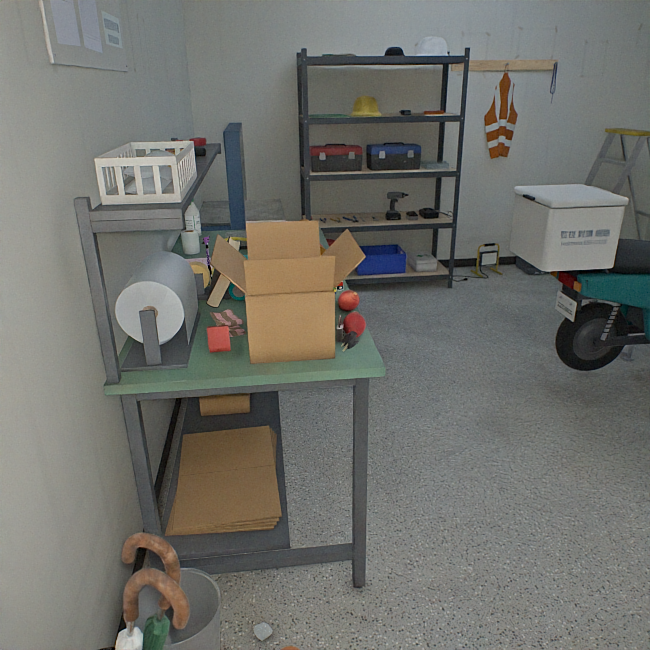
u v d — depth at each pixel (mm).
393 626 1772
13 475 1074
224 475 2119
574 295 3007
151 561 1750
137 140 2359
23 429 1129
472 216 5074
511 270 5130
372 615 1810
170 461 2566
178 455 2291
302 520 2209
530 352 3564
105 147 1858
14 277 1128
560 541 2093
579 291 2899
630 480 2409
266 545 1837
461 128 4215
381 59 3967
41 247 1274
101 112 1834
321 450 2631
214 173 4658
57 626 1240
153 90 2800
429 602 1853
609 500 2295
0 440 1031
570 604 1840
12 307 1112
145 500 1660
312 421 2859
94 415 1581
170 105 3330
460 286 4740
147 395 1533
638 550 2048
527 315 4132
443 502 2295
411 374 3311
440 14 4409
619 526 2160
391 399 3050
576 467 2494
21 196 1184
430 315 4153
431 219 4604
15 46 1198
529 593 1881
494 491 2353
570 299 3034
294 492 2361
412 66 4529
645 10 4584
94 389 1594
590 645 1705
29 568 1119
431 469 2492
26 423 1144
